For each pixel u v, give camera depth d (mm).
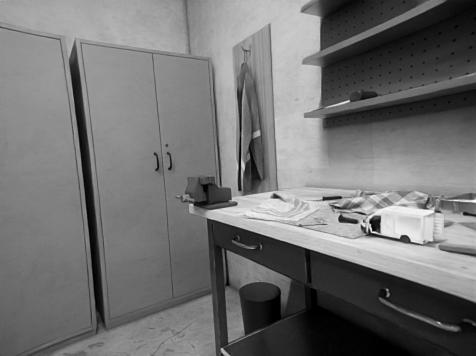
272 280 2011
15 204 1709
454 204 850
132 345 1806
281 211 974
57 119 1793
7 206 1692
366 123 1336
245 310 1701
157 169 2080
